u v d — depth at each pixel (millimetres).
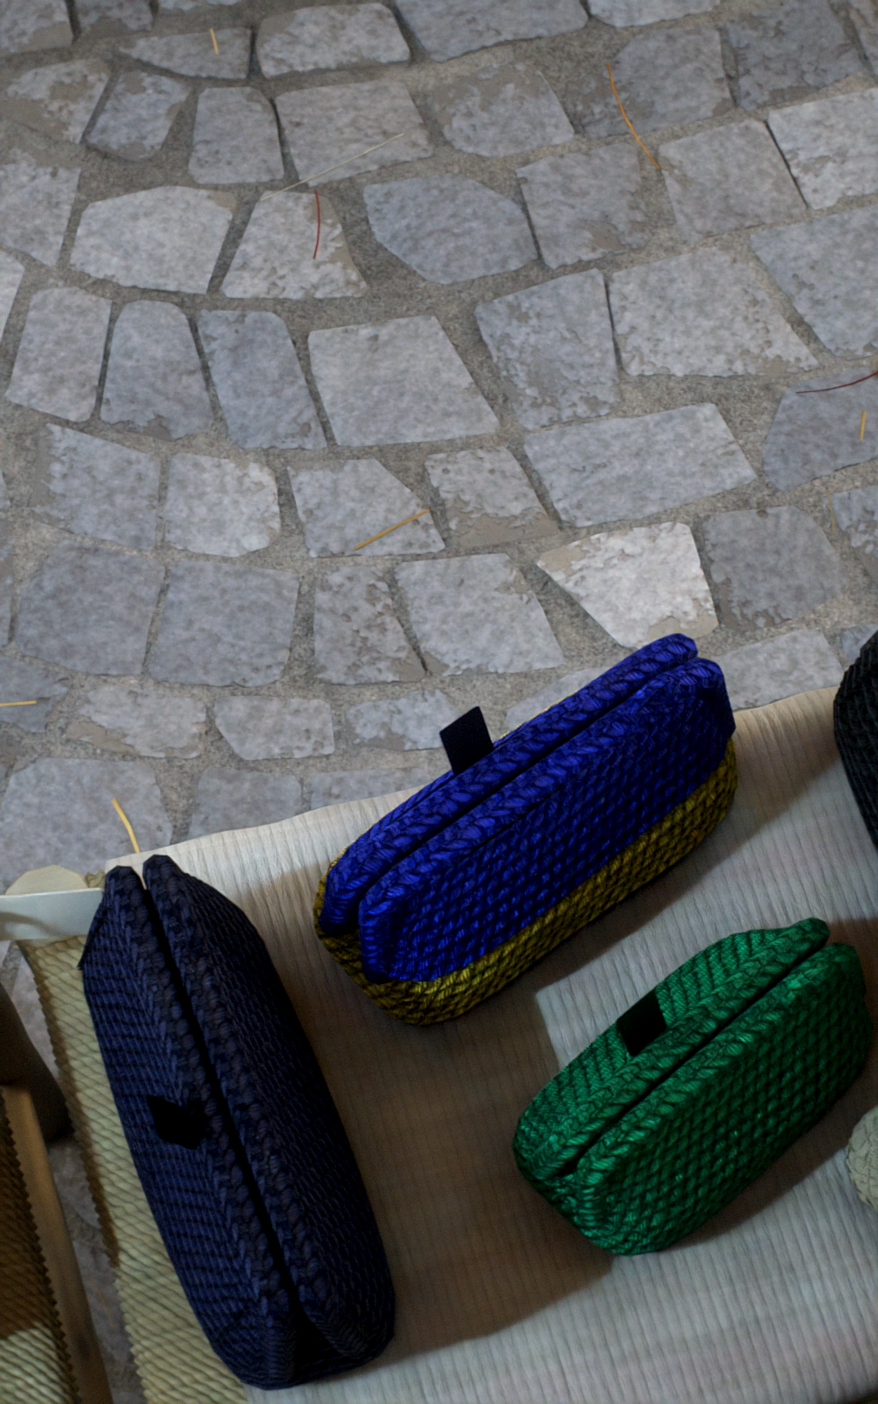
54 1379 1656
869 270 2444
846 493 2364
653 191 2478
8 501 2370
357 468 2377
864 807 1741
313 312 2436
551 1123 1601
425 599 2331
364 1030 1729
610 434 2386
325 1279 1492
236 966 1602
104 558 2348
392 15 2554
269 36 2545
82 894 1721
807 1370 1647
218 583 2339
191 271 2451
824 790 1783
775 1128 1634
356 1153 1700
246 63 2536
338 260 2453
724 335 2420
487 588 2334
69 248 2463
